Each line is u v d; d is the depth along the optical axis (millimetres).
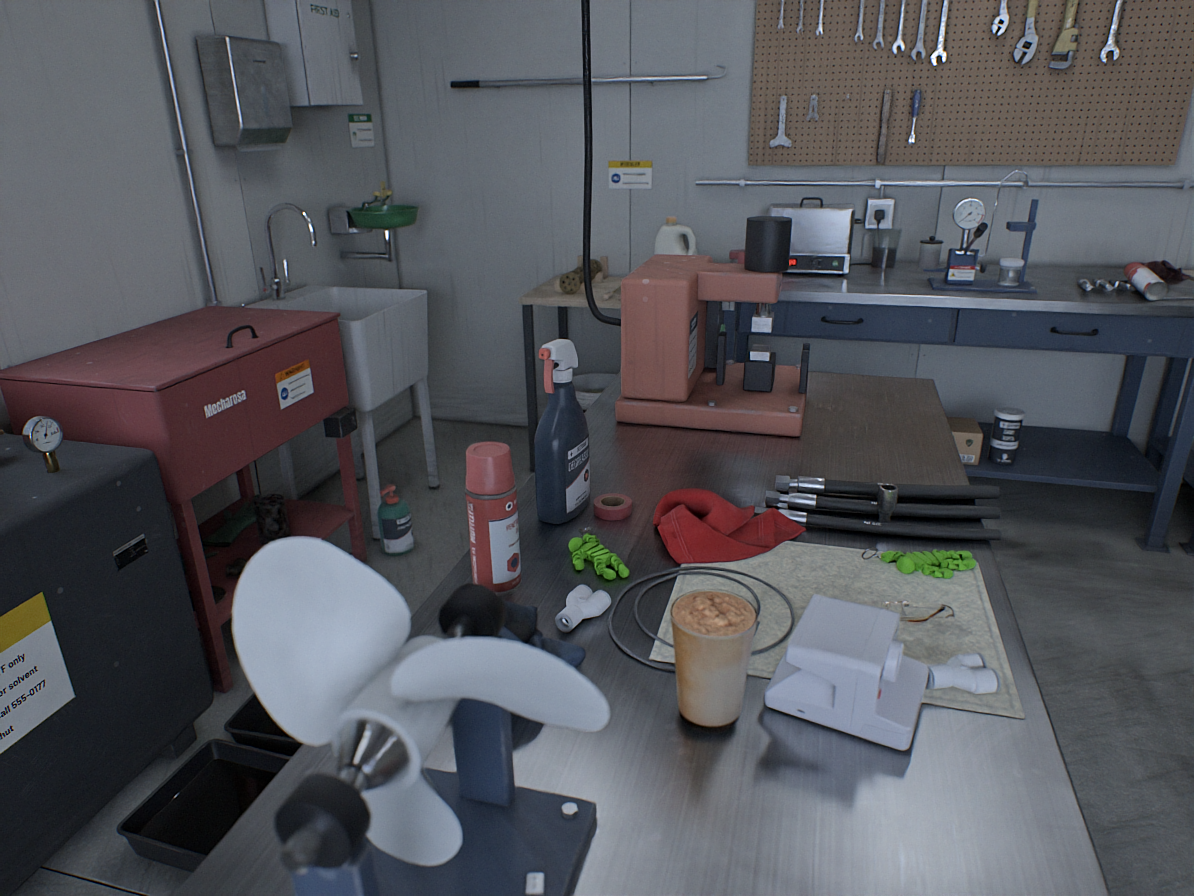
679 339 1608
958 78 3133
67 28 2251
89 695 1765
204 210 2803
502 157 3751
